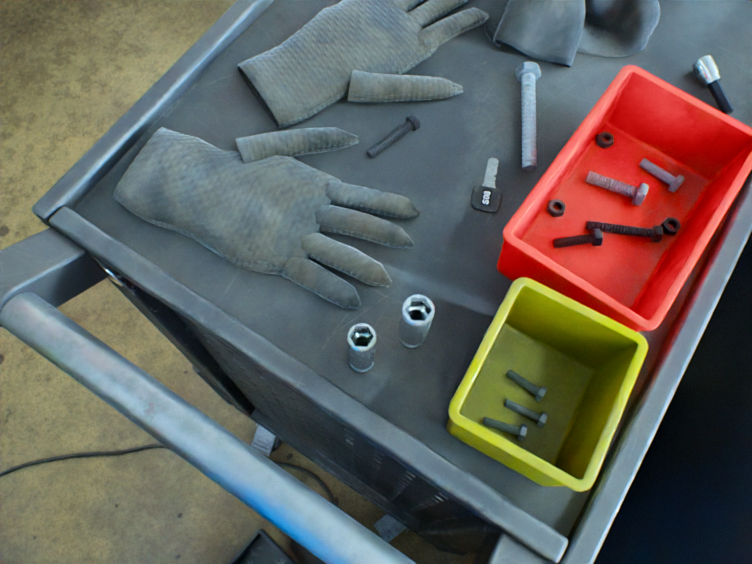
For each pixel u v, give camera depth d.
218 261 0.472
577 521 0.399
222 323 0.435
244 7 0.544
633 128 0.509
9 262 0.432
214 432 0.391
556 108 0.531
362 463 0.823
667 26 0.568
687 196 0.496
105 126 1.645
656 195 0.496
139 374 0.406
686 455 0.671
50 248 0.452
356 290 0.465
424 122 0.523
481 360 0.375
